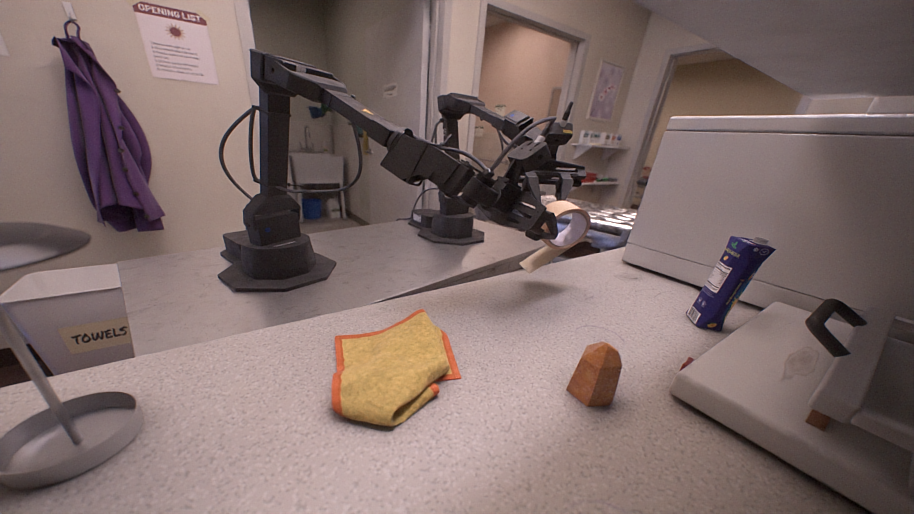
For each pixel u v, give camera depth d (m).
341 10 3.173
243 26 1.365
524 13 2.051
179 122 1.383
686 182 0.627
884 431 0.244
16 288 1.171
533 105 3.816
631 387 0.366
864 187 0.453
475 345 0.421
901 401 0.321
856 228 0.466
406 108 2.234
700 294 0.509
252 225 0.593
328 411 0.306
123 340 1.301
